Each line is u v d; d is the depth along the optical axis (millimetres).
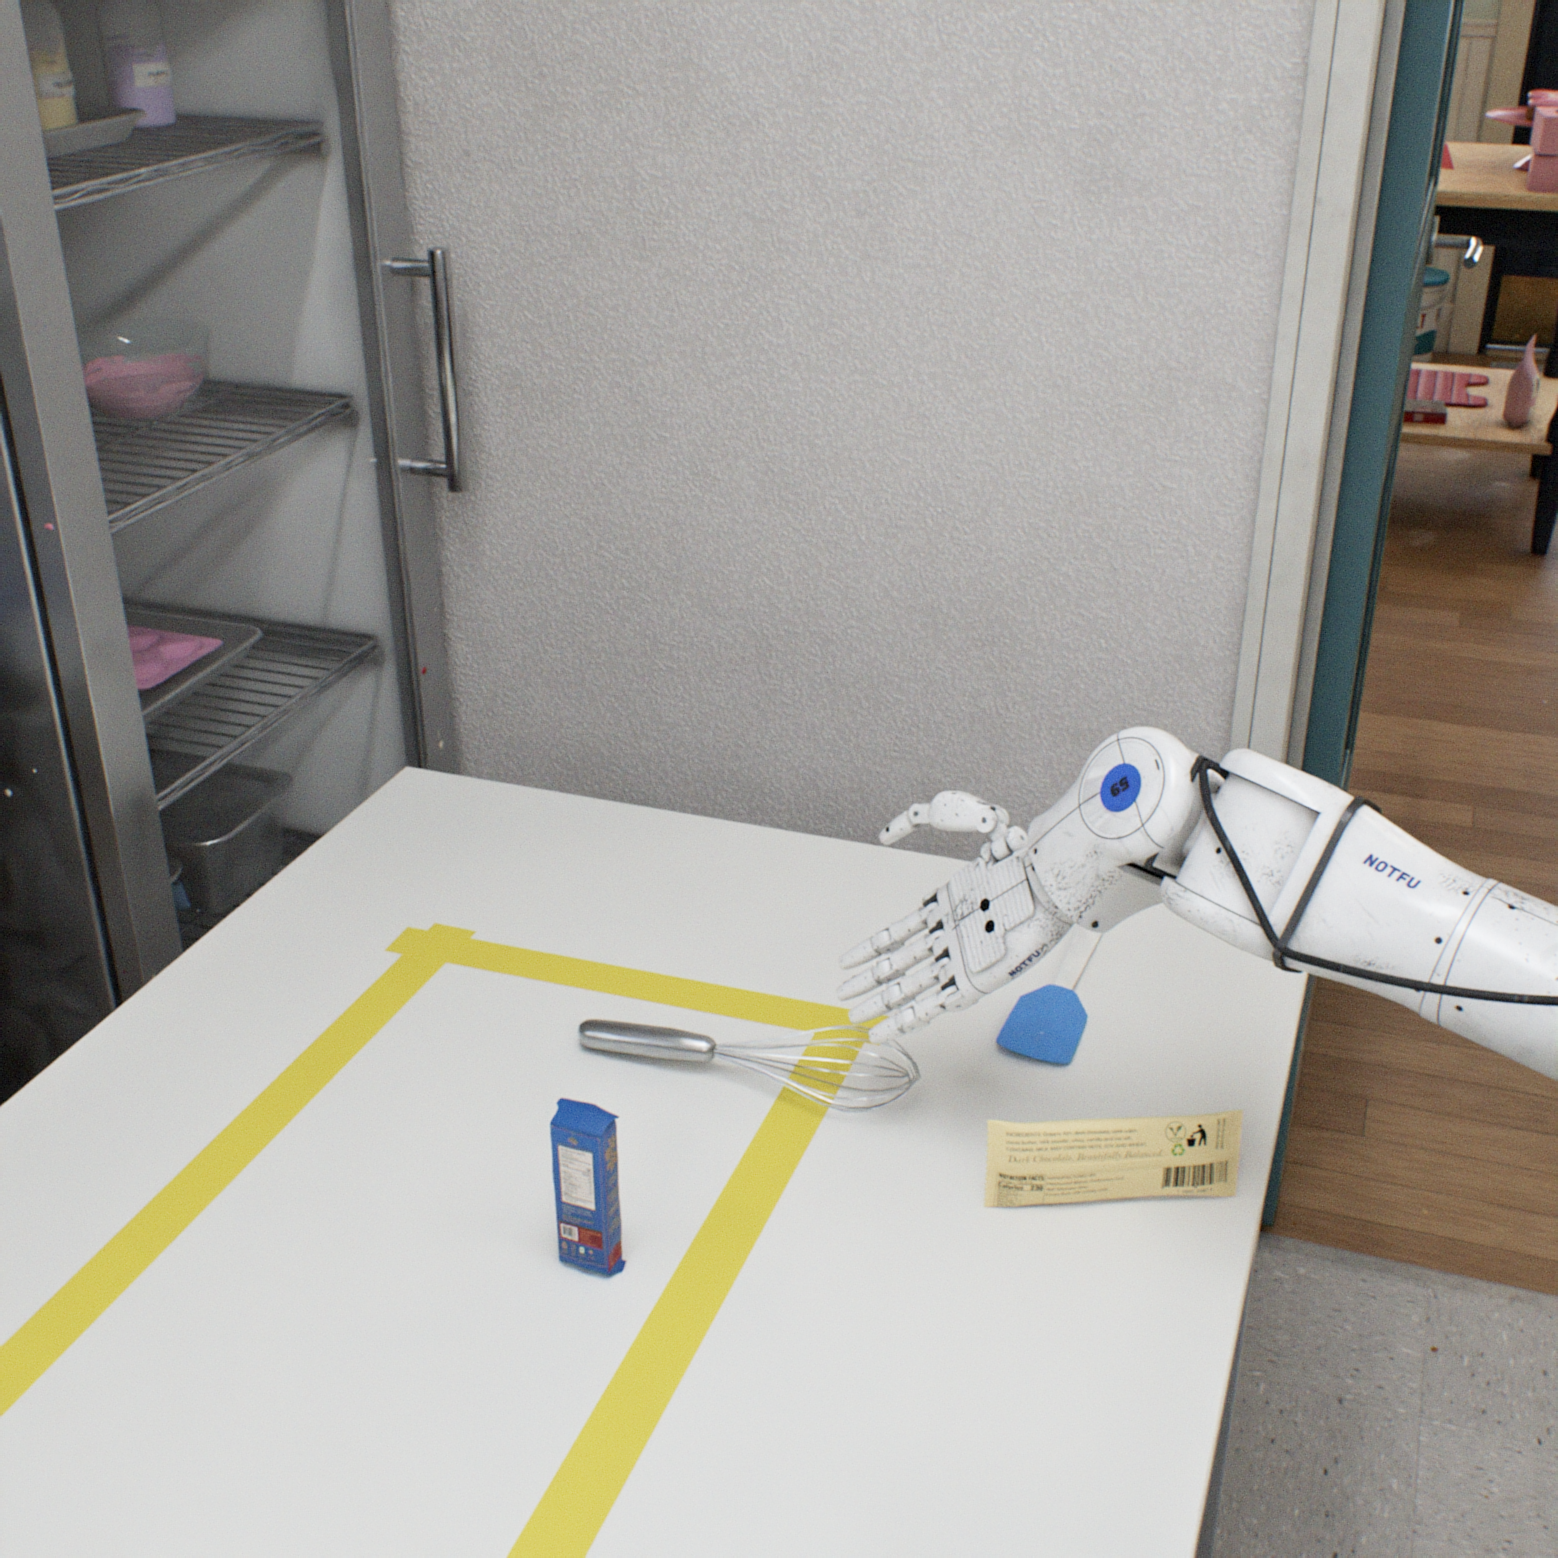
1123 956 1426
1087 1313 1084
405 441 1879
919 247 1692
